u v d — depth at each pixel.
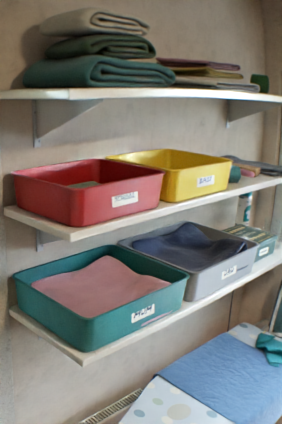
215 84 1.012
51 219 1.013
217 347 1.720
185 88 1.057
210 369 1.599
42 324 1.154
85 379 1.575
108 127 1.245
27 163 1.140
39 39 1.033
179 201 1.107
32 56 1.040
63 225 0.975
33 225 1.034
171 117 1.375
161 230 1.508
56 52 0.940
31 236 1.226
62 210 0.962
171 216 1.537
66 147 1.189
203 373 1.582
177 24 1.259
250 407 1.374
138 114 1.292
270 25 1.492
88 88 0.845
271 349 1.622
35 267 1.254
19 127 1.091
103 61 0.859
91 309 1.125
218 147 1.570
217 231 1.467
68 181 1.204
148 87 0.943
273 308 1.772
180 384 1.540
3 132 1.072
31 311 1.182
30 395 1.445
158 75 0.959
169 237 1.479
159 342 1.765
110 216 0.983
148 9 1.178
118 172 1.171
